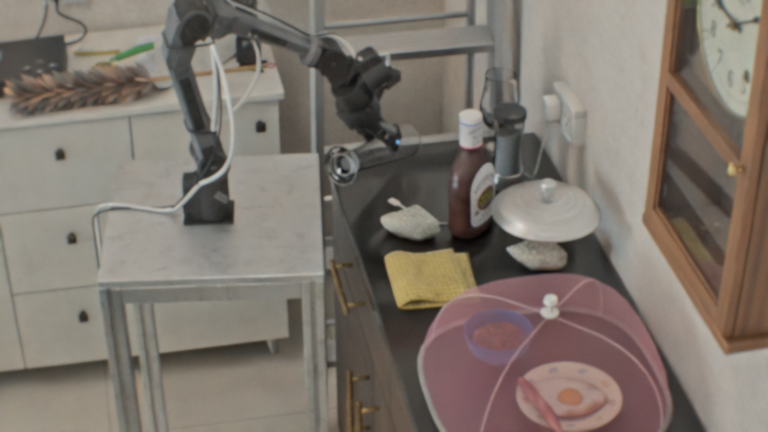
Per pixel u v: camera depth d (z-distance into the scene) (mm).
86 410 3564
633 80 2403
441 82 3838
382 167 2897
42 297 3450
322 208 3134
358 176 2869
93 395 3613
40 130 3203
